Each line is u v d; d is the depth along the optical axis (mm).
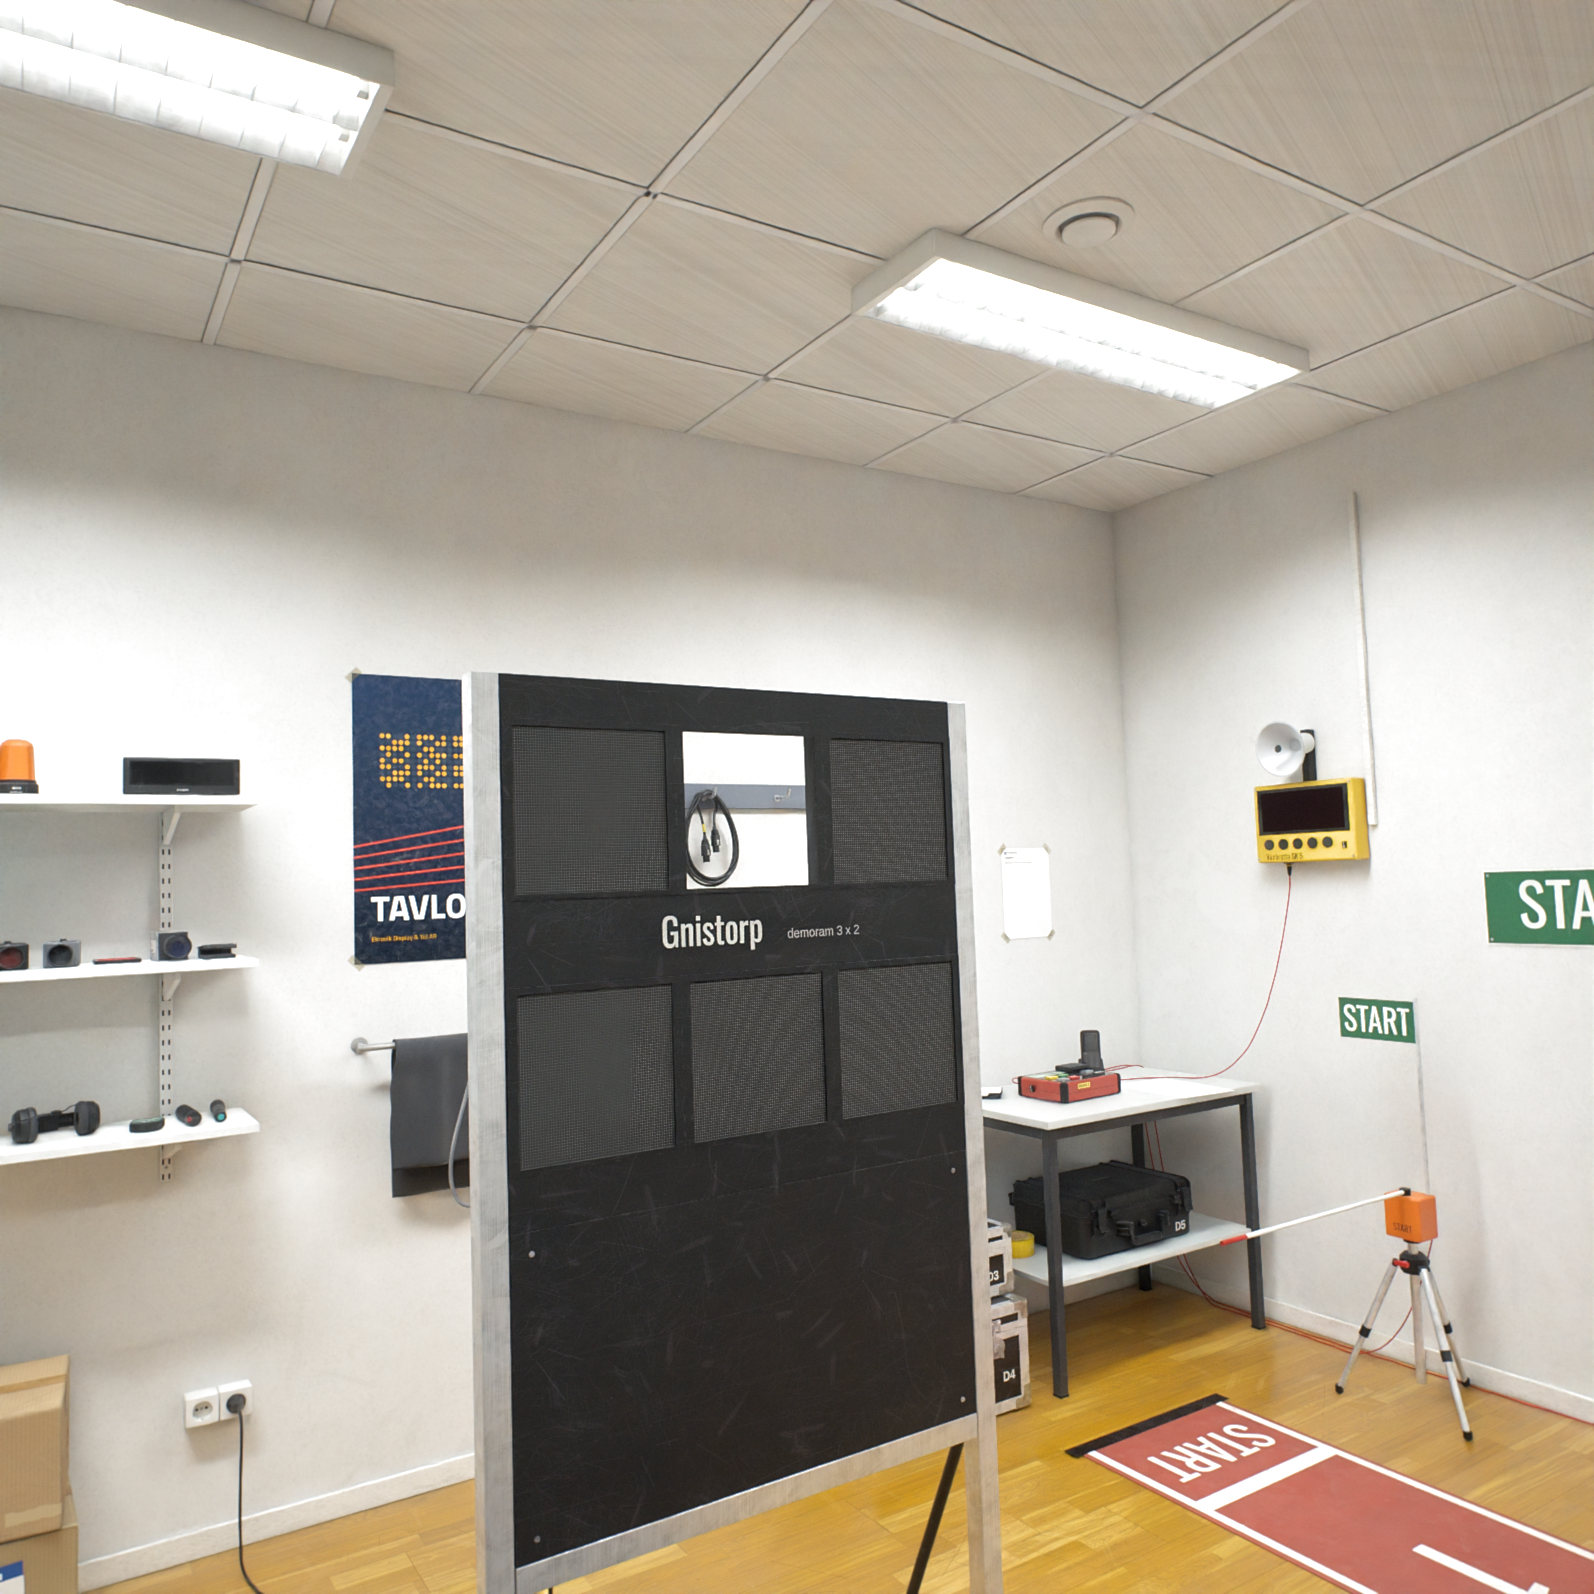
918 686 3906
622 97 2015
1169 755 4216
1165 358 3007
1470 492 3349
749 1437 1860
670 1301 1808
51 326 2686
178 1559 2631
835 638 3747
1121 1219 3593
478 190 2268
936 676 3949
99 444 2719
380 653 3013
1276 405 3461
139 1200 2652
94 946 2642
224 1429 2707
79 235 2373
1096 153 2217
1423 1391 3282
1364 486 3612
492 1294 1669
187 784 2628
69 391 2695
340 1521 2792
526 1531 1670
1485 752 3309
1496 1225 3276
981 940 3968
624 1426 1756
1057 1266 3338
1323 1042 3713
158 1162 2677
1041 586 4228
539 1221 1711
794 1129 1939
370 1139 2916
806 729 2011
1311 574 3758
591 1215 1753
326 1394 2823
